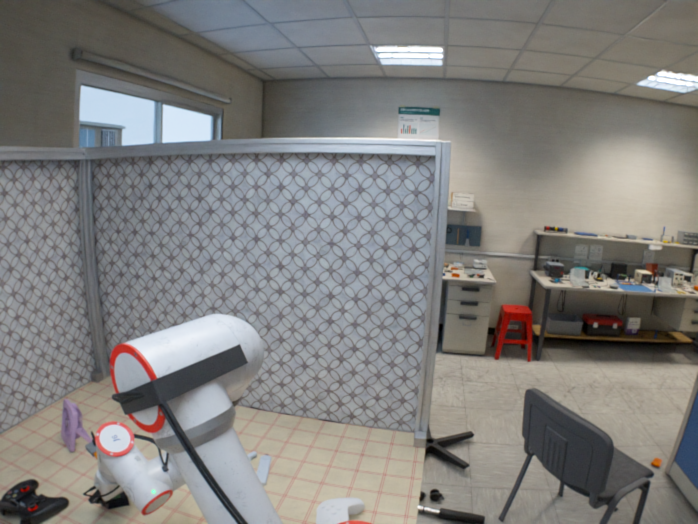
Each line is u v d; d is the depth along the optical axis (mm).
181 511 909
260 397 1430
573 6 1977
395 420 1338
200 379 489
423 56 3503
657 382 3172
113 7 2111
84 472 982
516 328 4135
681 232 3716
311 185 1250
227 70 3645
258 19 2581
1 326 1091
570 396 3064
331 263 1284
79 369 1446
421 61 3548
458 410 2925
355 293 1282
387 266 1248
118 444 728
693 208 3759
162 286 1429
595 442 1253
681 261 3890
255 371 599
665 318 3718
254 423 1346
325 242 1276
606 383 3242
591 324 3938
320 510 921
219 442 490
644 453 2217
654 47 2299
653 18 1889
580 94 3826
